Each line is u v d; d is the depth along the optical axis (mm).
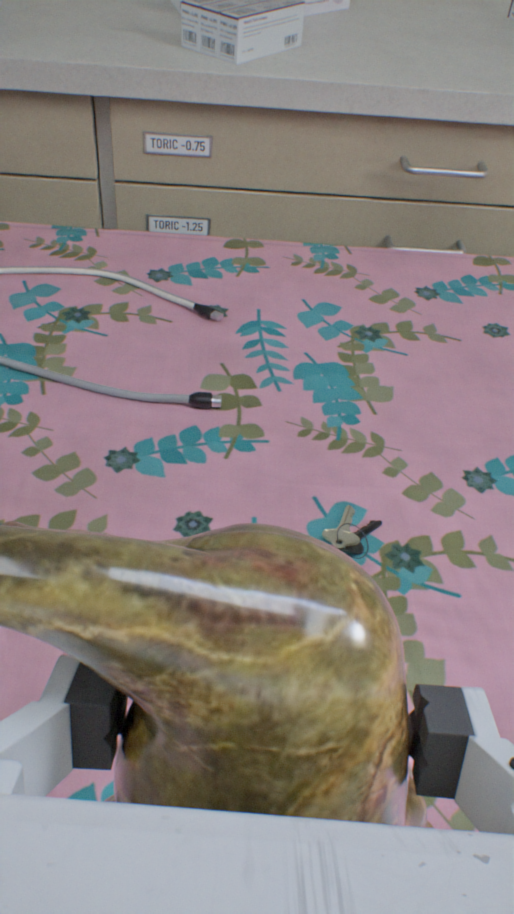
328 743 144
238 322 829
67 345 777
